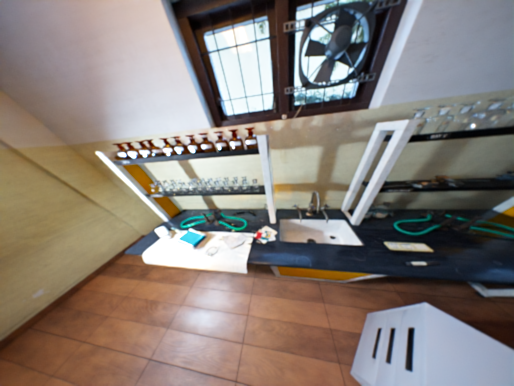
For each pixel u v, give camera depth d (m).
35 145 1.017
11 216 0.943
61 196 1.159
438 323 0.448
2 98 0.903
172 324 0.928
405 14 0.554
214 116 0.941
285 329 0.848
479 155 0.837
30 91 0.885
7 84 0.871
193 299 1.062
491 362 0.369
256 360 0.743
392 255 0.609
